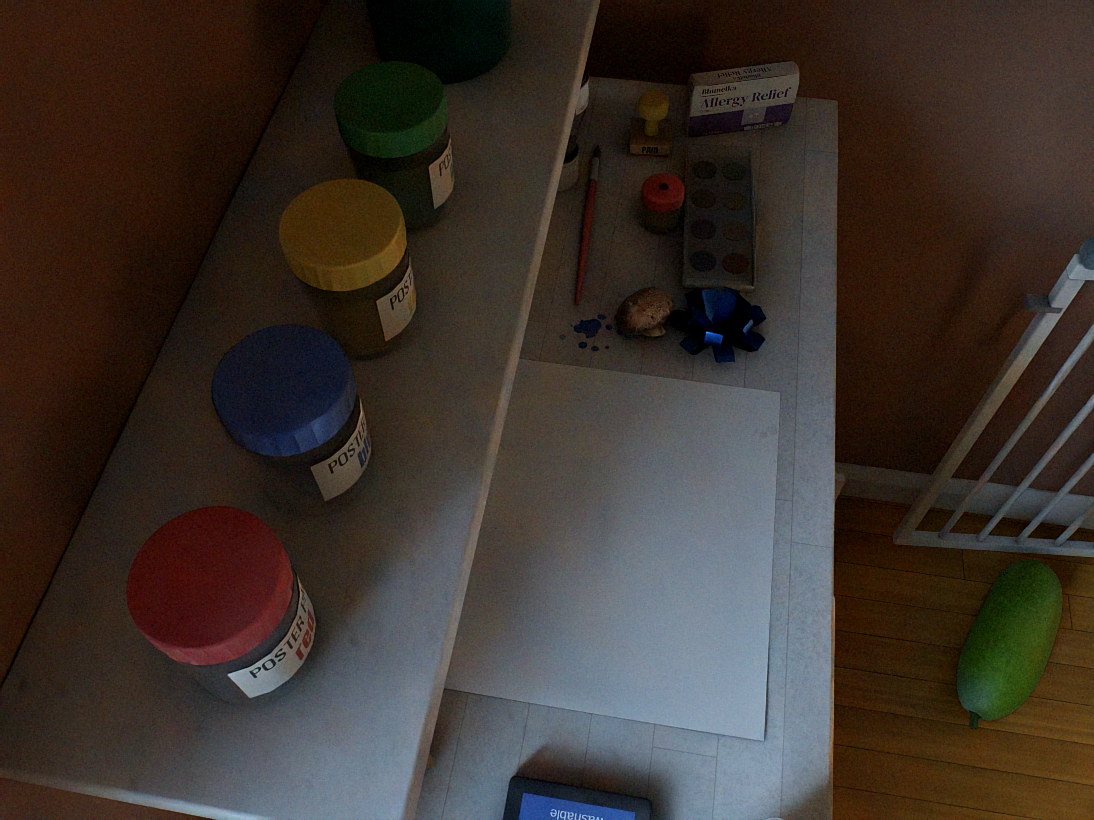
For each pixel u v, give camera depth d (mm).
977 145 1100
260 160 507
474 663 665
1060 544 1611
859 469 1695
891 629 1625
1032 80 1020
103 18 366
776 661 663
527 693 653
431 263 466
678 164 926
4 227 327
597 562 705
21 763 342
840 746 1523
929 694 1565
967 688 1495
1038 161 1103
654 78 1100
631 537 715
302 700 353
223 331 446
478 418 417
